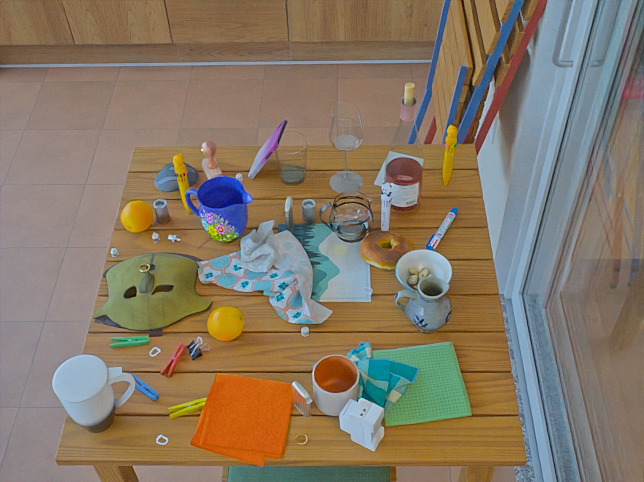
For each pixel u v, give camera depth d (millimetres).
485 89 1932
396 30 3129
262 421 1405
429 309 1455
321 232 1699
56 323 2478
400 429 1393
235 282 1601
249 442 1379
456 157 1847
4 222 2768
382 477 1617
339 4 3047
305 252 1644
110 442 1390
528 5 1772
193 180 1792
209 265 1645
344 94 3188
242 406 1425
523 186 2164
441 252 1658
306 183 1802
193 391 1453
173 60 3327
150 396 1437
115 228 1726
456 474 2120
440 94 2246
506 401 1424
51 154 2994
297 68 3308
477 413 1411
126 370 1487
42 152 3003
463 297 1579
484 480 1482
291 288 1553
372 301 1578
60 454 1377
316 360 1491
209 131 3059
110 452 1377
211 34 3154
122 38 3174
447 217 1703
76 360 1337
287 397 1435
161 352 1511
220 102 3174
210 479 2127
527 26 1800
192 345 1505
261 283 1577
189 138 3035
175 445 1383
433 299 1435
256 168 1775
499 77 1903
